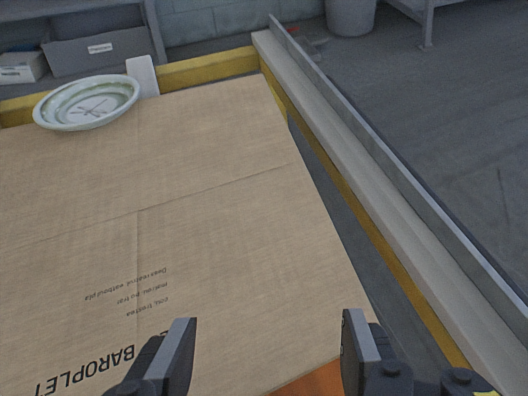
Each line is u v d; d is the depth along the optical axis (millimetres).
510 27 2774
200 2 2432
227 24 2569
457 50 2486
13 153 407
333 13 2562
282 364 255
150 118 457
